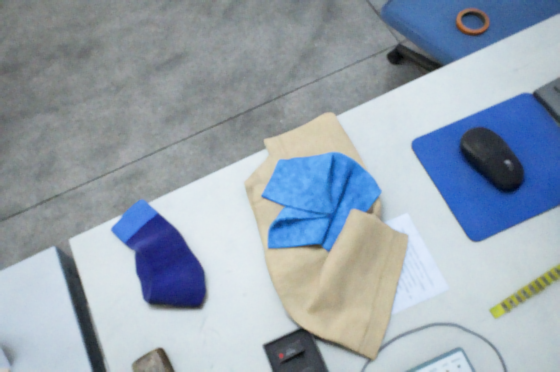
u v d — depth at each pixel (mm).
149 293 678
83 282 720
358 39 1832
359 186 730
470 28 1235
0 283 727
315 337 670
